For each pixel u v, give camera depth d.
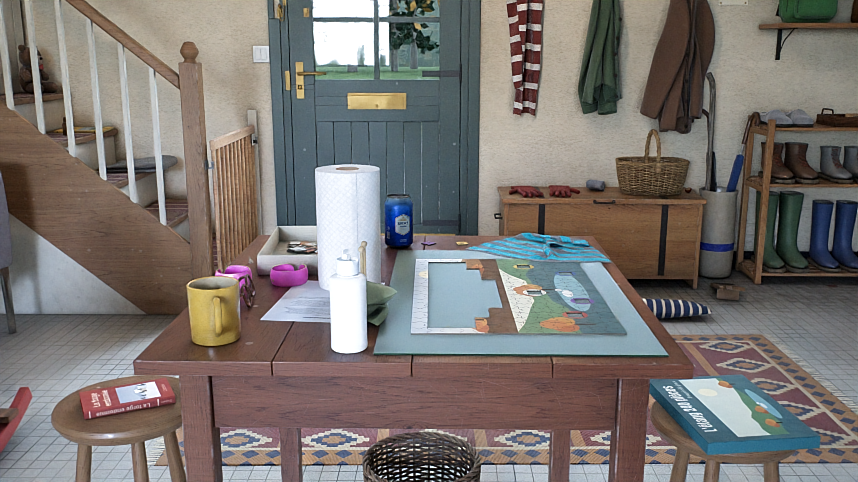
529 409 1.307
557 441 2.077
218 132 4.397
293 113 4.368
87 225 3.640
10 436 2.489
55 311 3.736
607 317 1.414
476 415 1.311
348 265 1.238
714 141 4.363
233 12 4.256
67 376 3.025
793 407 2.754
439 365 1.226
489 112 4.349
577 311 1.446
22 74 4.100
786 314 3.735
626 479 1.317
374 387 1.303
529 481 2.292
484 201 4.457
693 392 1.721
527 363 1.224
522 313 1.435
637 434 1.299
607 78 4.123
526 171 4.416
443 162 4.413
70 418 1.655
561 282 1.626
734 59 4.266
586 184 4.254
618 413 1.293
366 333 1.274
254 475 2.324
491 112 4.349
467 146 4.392
